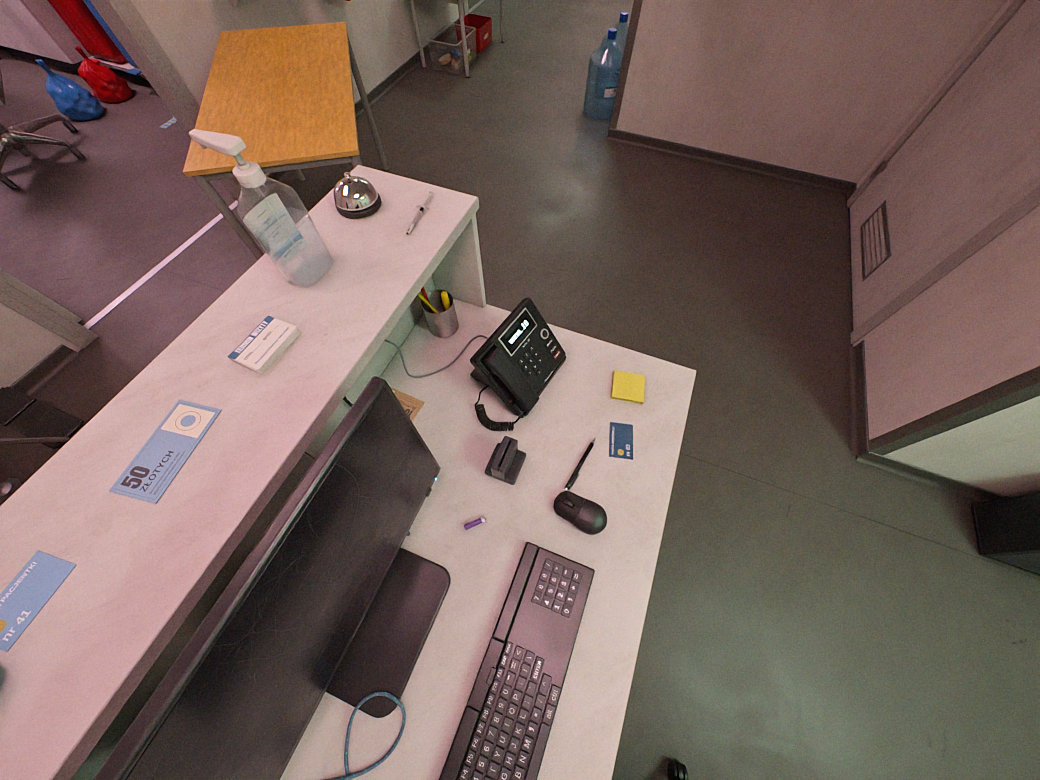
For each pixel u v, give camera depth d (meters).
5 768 0.336
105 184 2.386
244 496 0.453
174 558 0.420
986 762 1.149
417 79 3.115
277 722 0.422
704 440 1.634
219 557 0.429
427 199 0.717
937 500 1.529
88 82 2.749
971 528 1.479
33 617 0.390
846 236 2.287
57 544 0.424
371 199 0.685
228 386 0.524
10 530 0.430
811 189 2.504
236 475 0.465
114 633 0.386
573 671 0.631
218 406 0.509
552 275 2.085
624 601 0.682
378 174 0.761
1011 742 1.172
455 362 0.919
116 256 2.089
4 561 0.415
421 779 0.565
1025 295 1.160
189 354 0.548
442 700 0.610
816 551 1.428
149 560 0.418
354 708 0.603
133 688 0.381
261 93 1.547
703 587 1.362
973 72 1.729
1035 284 1.142
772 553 1.421
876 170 2.210
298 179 2.449
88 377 1.723
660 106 2.474
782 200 2.442
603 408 0.867
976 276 1.348
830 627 1.310
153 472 0.463
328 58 1.706
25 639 0.382
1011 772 1.139
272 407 0.510
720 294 2.042
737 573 1.386
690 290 2.051
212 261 2.085
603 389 0.891
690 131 2.528
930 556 1.427
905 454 1.488
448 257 0.886
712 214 2.362
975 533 1.470
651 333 1.906
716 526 1.464
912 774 1.133
